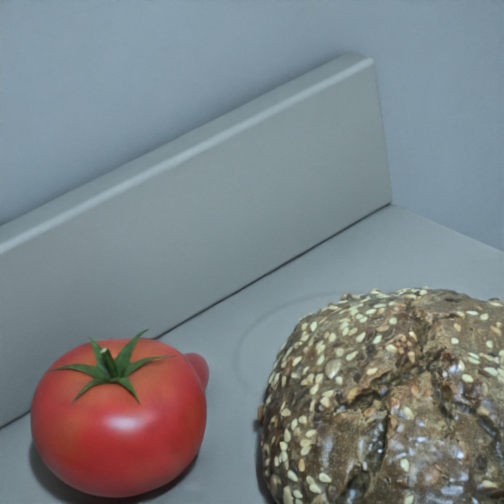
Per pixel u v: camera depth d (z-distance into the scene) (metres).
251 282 0.555
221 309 0.545
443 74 0.612
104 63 0.500
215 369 0.511
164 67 0.517
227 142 0.522
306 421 0.425
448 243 0.556
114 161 0.517
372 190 0.579
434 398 0.420
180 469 0.444
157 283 0.524
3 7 0.468
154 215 0.512
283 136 0.539
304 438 0.421
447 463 0.408
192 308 0.539
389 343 0.430
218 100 0.538
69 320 0.504
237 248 0.543
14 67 0.478
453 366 0.424
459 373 0.423
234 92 0.542
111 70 0.503
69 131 0.501
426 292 0.468
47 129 0.495
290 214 0.555
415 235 0.566
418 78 0.603
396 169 0.613
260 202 0.543
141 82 0.513
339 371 0.431
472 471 0.409
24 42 0.478
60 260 0.493
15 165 0.492
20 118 0.486
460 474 0.408
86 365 0.447
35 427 0.443
